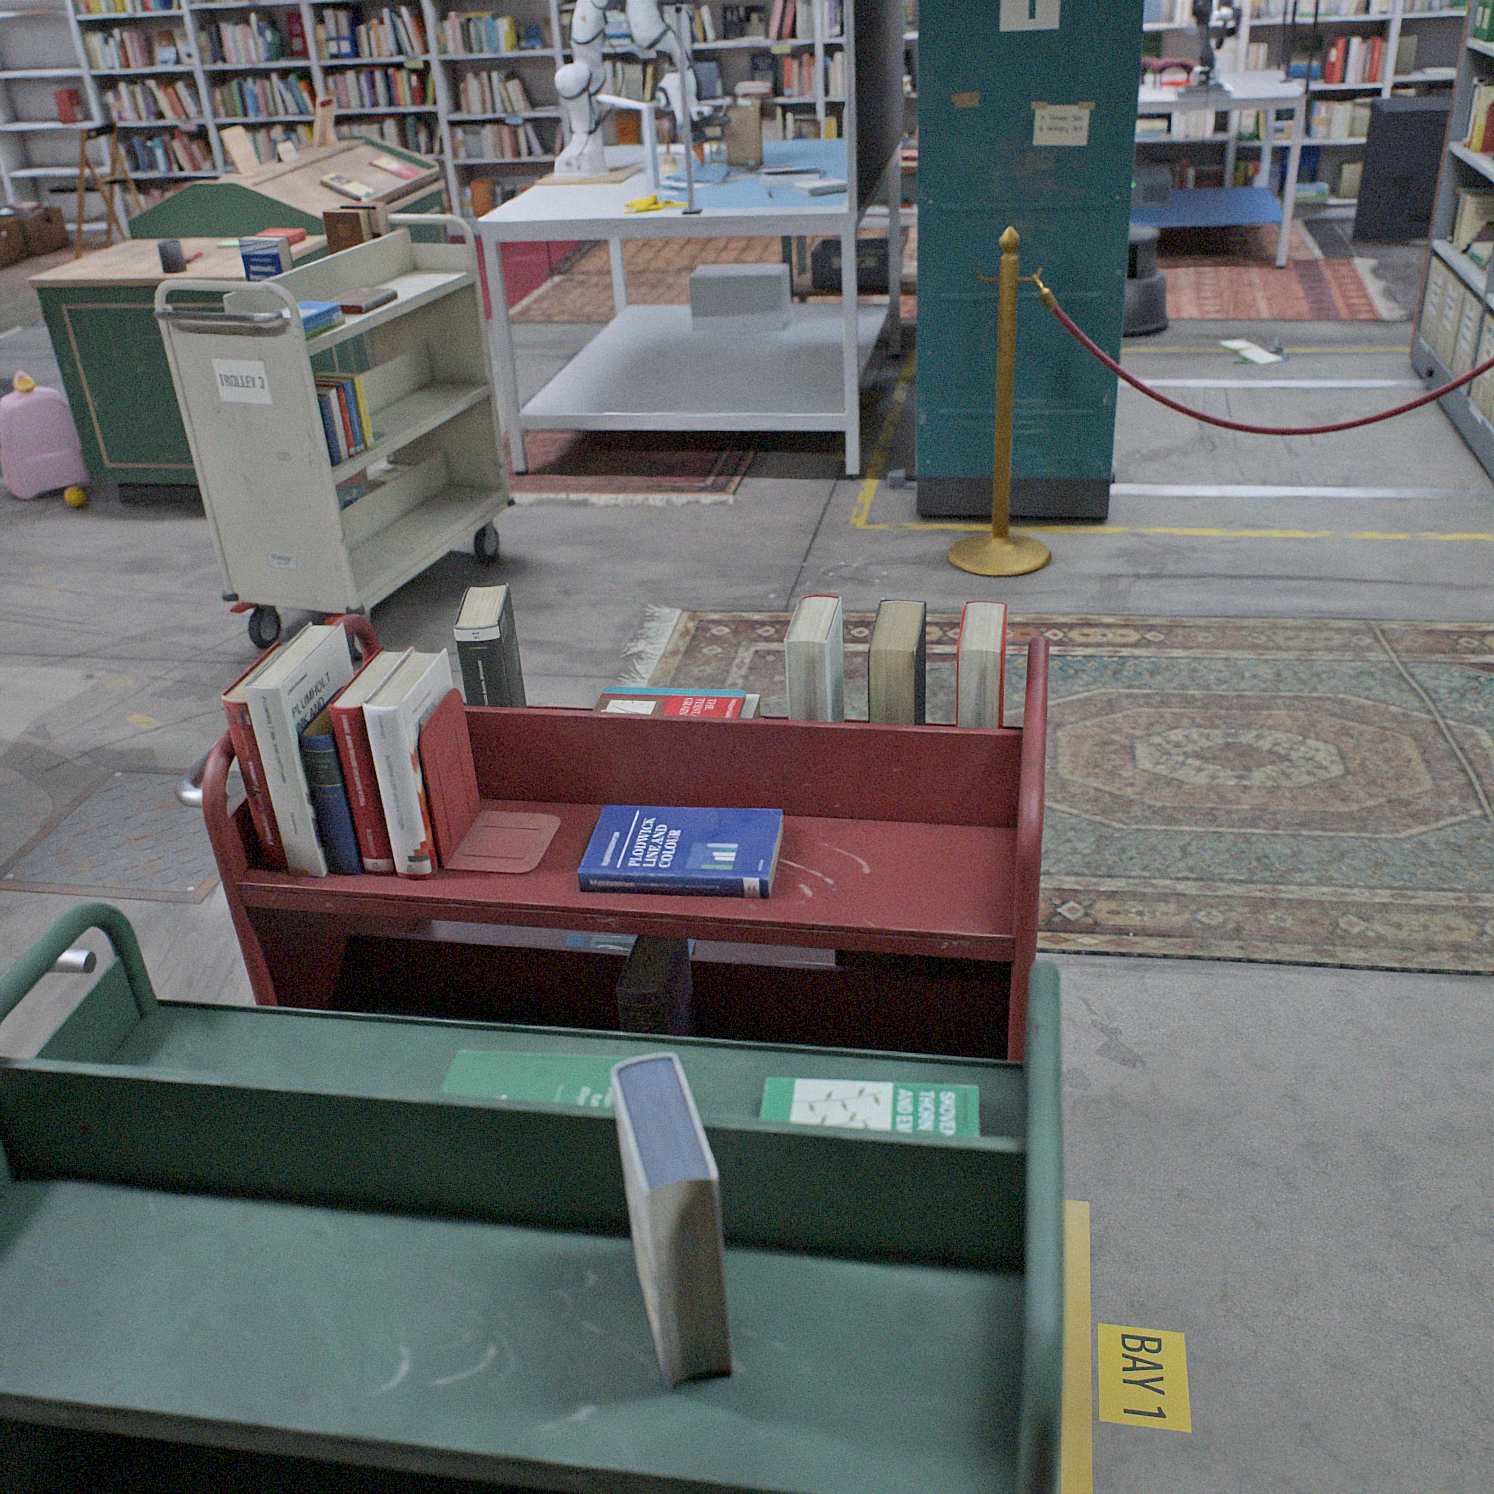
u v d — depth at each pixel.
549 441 5.832
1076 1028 2.694
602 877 1.577
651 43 5.333
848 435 5.196
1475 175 5.705
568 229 5.013
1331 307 6.953
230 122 9.844
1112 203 4.312
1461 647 3.901
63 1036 1.328
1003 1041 1.807
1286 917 2.940
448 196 9.722
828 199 5.030
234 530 4.084
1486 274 5.320
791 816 1.700
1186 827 3.235
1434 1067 2.558
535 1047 1.378
